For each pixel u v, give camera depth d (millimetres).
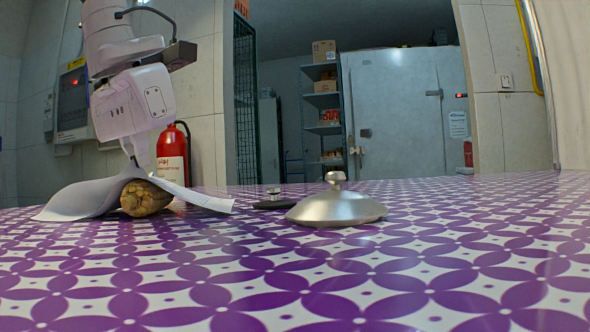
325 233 259
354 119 3640
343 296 128
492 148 1205
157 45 364
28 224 296
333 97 4030
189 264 182
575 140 662
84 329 89
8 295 101
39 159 1977
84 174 1806
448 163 3424
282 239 246
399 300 118
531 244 157
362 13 4129
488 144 1209
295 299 129
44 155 1954
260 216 368
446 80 3415
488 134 1209
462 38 1274
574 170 648
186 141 1491
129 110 360
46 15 2016
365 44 5380
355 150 3621
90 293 124
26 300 102
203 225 319
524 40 1144
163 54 430
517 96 1166
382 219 302
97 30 342
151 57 421
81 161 1814
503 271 127
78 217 363
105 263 175
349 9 4008
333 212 282
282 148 5991
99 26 342
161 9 1638
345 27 4629
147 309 115
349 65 3715
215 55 1536
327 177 319
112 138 419
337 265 172
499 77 1179
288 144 6008
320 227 285
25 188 2056
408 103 3477
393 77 3517
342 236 244
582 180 419
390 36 4979
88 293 124
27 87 2058
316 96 3928
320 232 264
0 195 1927
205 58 1552
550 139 789
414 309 108
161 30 1633
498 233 196
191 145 1572
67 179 1863
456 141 3397
